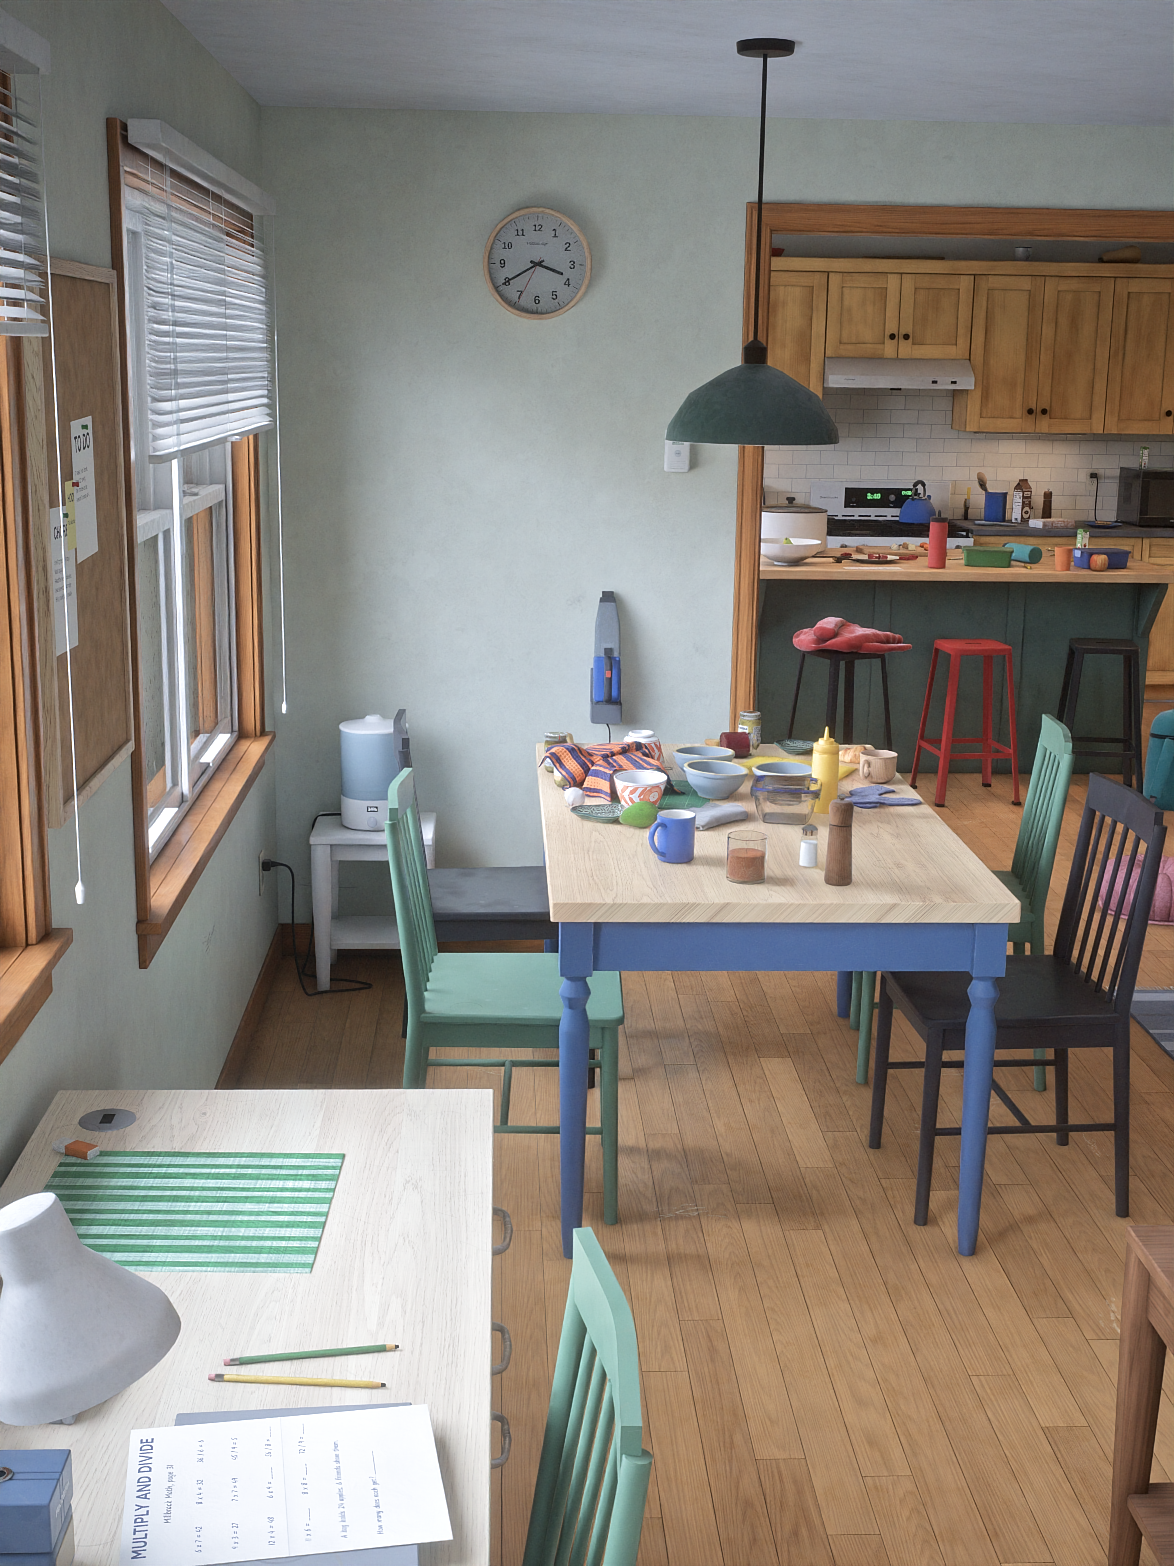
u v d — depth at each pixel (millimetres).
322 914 5244
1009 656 7569
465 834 5550
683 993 5326
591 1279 1862
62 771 2743
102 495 3010
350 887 5570
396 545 5353
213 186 3947
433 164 5128
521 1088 4617
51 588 2636
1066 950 4219
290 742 5465
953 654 7541
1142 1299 2649
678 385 5289
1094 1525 2916
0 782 2538
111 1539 1644
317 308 5198
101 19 3049
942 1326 3510
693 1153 4256
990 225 5215
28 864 2570
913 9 3534
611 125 5127
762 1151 4273
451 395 5267
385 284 5192
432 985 3970
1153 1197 4069
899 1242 3842
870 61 4156
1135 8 3488
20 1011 2386
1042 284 9763
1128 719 7937
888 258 9764
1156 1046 4972
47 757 2680
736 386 3990
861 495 10207
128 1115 2548
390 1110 2585
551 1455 1980
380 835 5217
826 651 7384
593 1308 1857
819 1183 4111
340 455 5290
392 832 3720
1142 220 5230
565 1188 3713
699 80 4482
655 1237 3847
